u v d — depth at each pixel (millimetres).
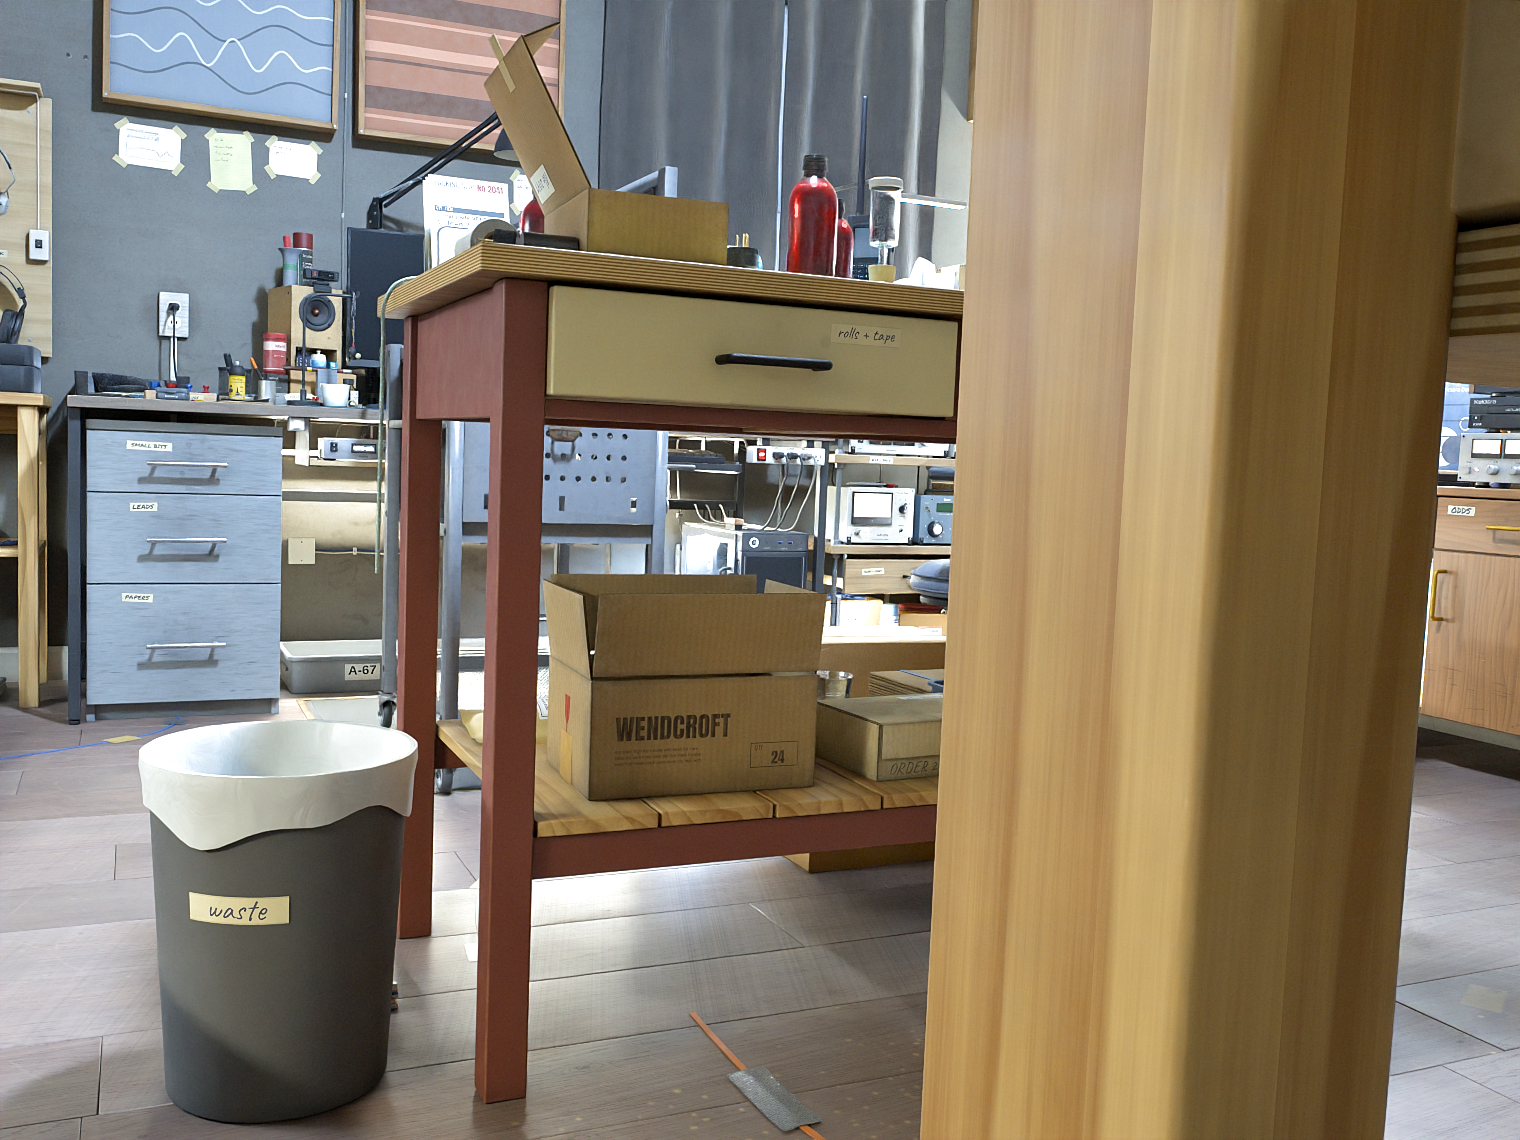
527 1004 1393
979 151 239
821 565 3816
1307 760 198
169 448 3114
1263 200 185
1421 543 204
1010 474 230
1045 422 222
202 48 3559
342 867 1328
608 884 2101
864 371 1466
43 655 3532
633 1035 1565
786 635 1532
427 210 1775
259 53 3615
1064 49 217
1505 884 2288
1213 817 192
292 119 3659
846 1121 1381
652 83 4051
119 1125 1314
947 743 248
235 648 3213
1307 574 195
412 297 1587
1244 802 194
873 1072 1494
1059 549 218
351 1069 1371
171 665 3158
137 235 3592
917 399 1497
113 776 2631
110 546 3082
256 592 3221
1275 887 198
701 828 1465
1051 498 220
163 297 3616
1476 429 3444
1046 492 221
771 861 2254
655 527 2689
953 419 1544
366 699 3512
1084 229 213
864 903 2060
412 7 3765
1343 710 200
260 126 3692
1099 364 209
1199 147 190
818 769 1664
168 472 3118
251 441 3186
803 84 4261
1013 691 229
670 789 1504
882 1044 1567
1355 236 193
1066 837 216
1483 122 195
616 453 2636
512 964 1382
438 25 3798
